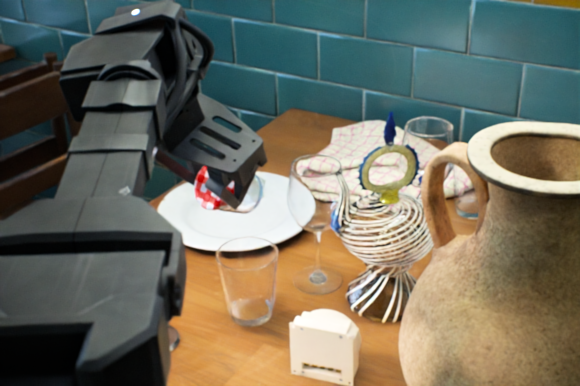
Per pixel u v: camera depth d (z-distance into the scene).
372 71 1.583
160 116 0.528
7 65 2.136
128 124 0.500
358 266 1.196
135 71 0.538
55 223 0.413
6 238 0.407
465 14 1.438
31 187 1.639
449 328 0.760
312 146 1.548
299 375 0.997
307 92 1.685
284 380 0.990
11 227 0.412
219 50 1.754
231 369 1.009
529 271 0.737
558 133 0.770
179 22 0.589
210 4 1.713
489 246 0.762
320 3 1.577
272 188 1.376
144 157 0.479
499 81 1.460
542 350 0.724
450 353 0.758
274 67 1.699
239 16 1.688
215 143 0.692
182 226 1.272
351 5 1.545
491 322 0.739
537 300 0.733
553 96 1.422
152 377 0.352
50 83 1.630
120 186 0.447
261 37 1.683
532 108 1.451
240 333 1.069
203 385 0.986
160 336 0.350
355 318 1.091
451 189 1.355
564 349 0.724
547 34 1.382
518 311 0.735
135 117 0.507
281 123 1.643
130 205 0.424
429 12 1.470
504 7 1.398
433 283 0.799
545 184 0.680
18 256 0.392
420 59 1.520
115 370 0.350
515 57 1.426
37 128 2.189
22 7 2.010
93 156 0.472
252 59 1.720
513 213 0.721
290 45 1.655
